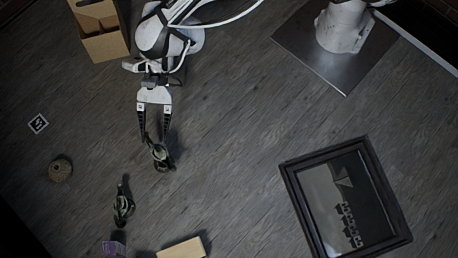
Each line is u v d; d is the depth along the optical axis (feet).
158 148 3.825
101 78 4.665
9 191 4.200
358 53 4.715
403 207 4.125
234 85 4.621
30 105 4.553
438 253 3.952
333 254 3.955
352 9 4.083
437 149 4.343
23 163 4.310
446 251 3.957
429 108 4.515
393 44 4.810
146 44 3.151
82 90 4.613
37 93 4.606
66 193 4.195
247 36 4.848
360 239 4.002
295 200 4.085
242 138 4.401
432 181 4.218
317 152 4.258
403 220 4.078
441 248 3.969
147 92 3.755
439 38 7.118
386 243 3.951
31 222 4.085
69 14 4.991
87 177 4.256
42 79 4.670
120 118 4.489
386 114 4.490
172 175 4.262
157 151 3.829
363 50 4.729
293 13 4.964
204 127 4.447
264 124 4.455
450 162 4.289
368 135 4.405
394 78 4.648
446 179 4.223
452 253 3.948
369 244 3.963
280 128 4.438
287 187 4.153
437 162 4.291
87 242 4.019
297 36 4.796
